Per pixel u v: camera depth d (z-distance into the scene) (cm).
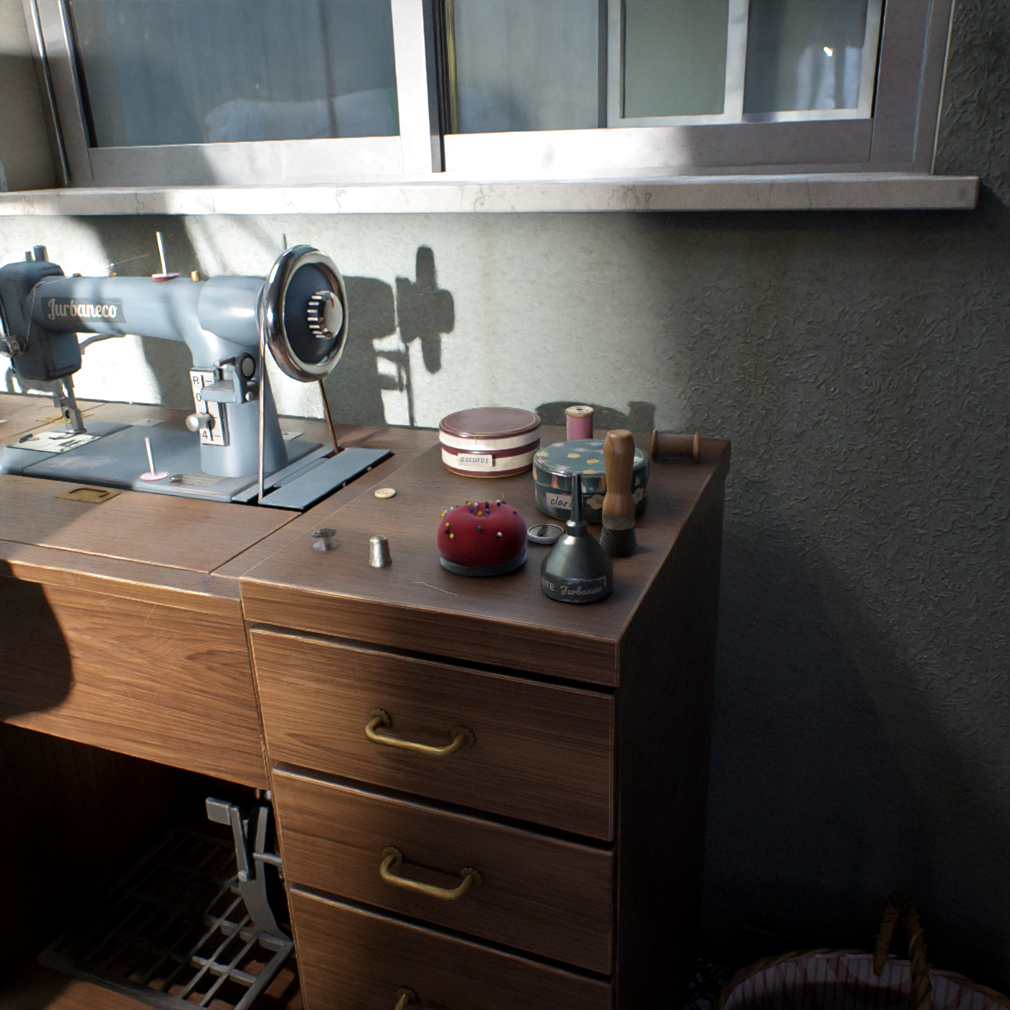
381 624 67.6
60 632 85.1
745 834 123.3
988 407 94.0
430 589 68.2
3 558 81.1
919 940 90.5
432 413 118.4
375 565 72.0
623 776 68.0
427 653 68.5
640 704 71.0
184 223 122.2
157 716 84.2
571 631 61.8
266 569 72.4
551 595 65.8
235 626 76.4
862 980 110.6
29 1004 118.5
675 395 105.7
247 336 92.3
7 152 130.6
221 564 78.6
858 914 121.1
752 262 97.5
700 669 98.6
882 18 97.8
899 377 96.1
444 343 114.2
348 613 68.4
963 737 107.3
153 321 95.4
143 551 81.5
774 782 118.8
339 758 74.4
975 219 88.6
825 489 103.1
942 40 92.0
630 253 101.9
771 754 117.5
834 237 93.7
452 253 109.7
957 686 105.4
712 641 105.1
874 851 116.9
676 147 109.1
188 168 130.5
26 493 96.5
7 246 135.1
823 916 123.2
